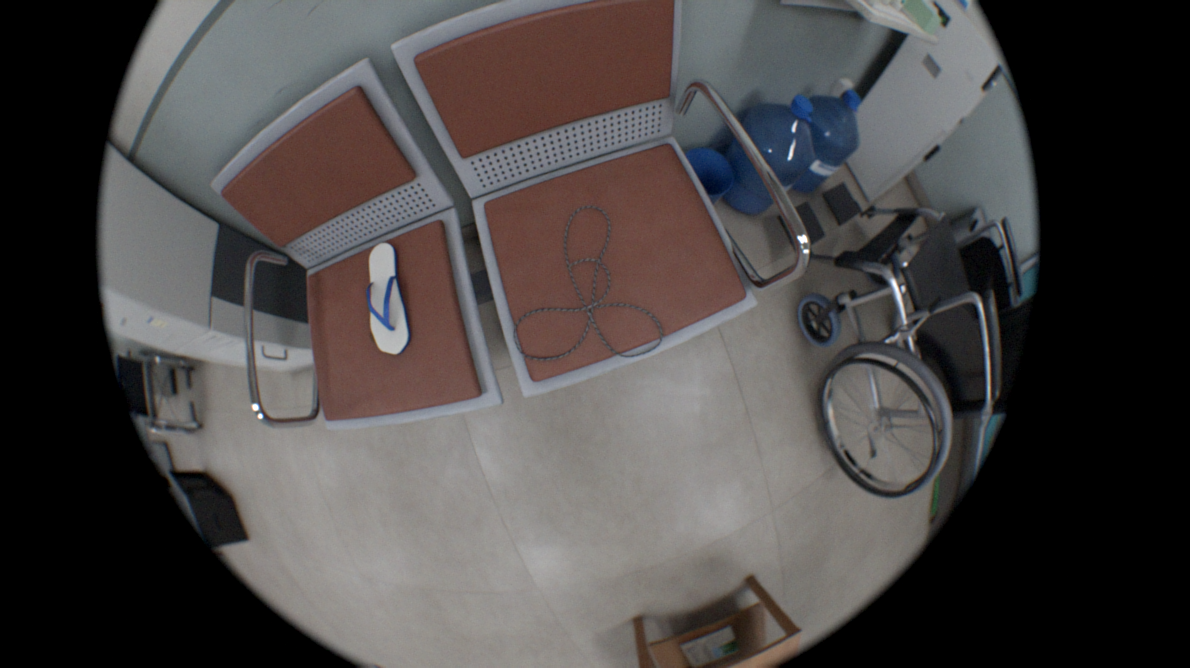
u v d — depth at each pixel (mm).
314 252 633
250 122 350
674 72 563
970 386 176
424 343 555
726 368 878
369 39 369
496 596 596
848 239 977
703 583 560
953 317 271
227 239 488
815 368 827
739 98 837
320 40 320
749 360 877
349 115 407
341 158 461
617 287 568
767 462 733
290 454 804
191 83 188
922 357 365
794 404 795
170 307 243
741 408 823
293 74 339
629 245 595
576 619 536
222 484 619
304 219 522
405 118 553
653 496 747
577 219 622
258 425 844
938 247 429
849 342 834
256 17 209
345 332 571
